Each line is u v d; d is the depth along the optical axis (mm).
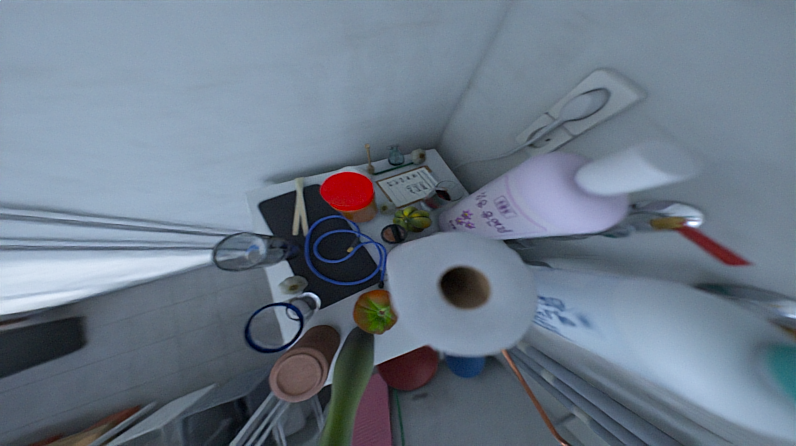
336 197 225
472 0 205
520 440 615
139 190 340
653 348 95
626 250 229
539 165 137
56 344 953
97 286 909
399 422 775
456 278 175
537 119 242
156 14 149
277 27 178
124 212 392
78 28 144
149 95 201
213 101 227
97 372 997
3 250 352
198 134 265
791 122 117
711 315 89
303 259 331
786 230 134
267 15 168
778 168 127
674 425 276
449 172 423
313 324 299
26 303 829
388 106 322
